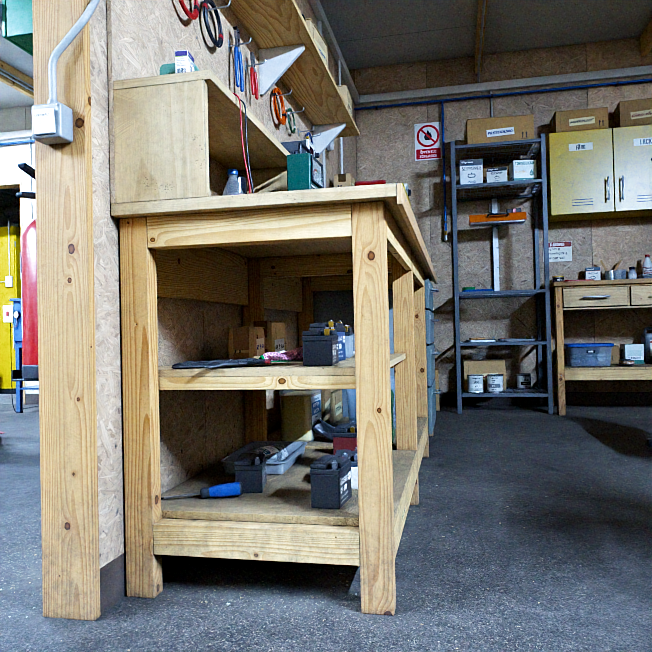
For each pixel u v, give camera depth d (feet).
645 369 13.334
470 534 5.899
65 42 4.276
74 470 4.318
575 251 15.429
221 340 6.738
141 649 3.877
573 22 14.366
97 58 4.507
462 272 15.998
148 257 4.671
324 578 4.927
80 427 4.312
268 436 8.080
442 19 14.084
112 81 4.618
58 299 4.356
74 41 4.348
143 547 4.640
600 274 15.304
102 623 4.242
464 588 4.674
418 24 14.288
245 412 7.340
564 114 14.693
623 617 4.150
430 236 16.214
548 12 13.883
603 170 14.423
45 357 4.374
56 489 4.347
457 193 16.041
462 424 12.715
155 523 4.633
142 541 4.642
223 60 6.891
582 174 14.519
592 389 15.319
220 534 4.513
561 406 13.669
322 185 6.473
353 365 4.721
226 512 4.671
